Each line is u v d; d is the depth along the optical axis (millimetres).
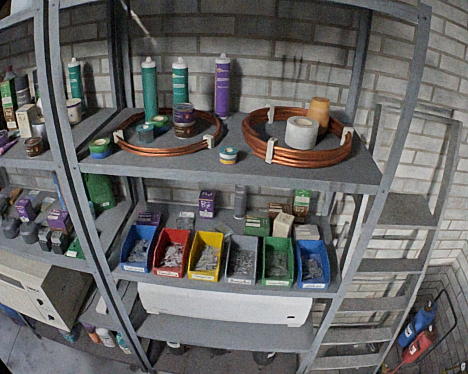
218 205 1430
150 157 828
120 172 798
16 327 1669
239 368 1621
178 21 984
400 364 1607
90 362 1620
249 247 1184
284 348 1296
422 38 542
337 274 1102
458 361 1212
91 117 1071
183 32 1007
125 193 1429
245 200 1305
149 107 972
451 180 1090
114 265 1079
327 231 1306
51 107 696
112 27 959
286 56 1037
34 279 1052
